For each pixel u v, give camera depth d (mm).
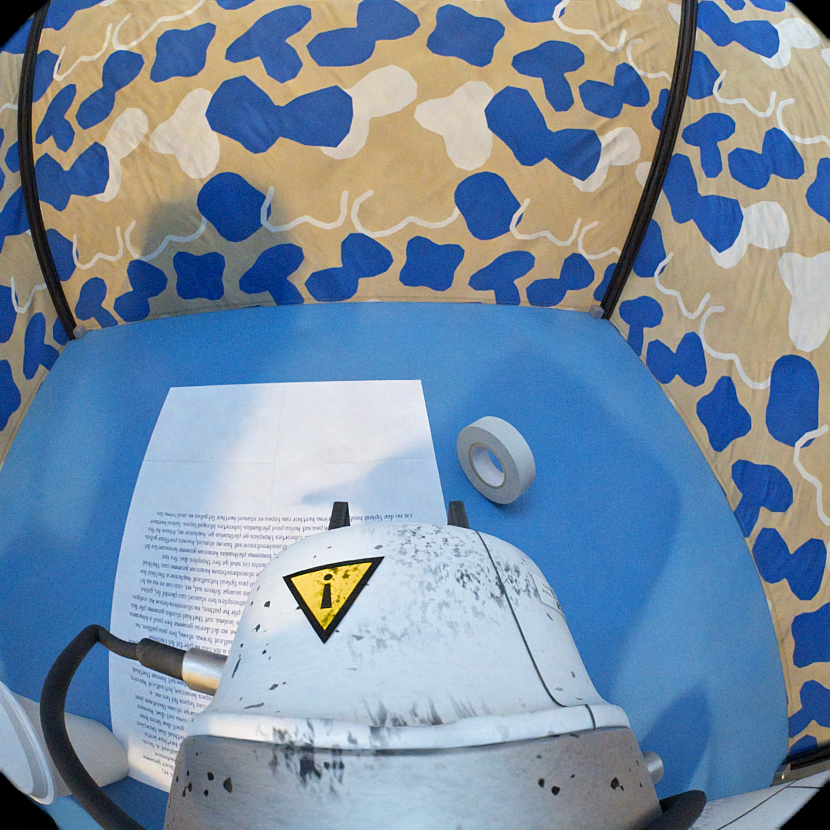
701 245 338
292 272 448
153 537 239
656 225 413
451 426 364
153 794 79
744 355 301
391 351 433
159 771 100
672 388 435
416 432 354
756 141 180
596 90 284
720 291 324
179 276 406
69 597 173
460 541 71
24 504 208
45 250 275
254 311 467
